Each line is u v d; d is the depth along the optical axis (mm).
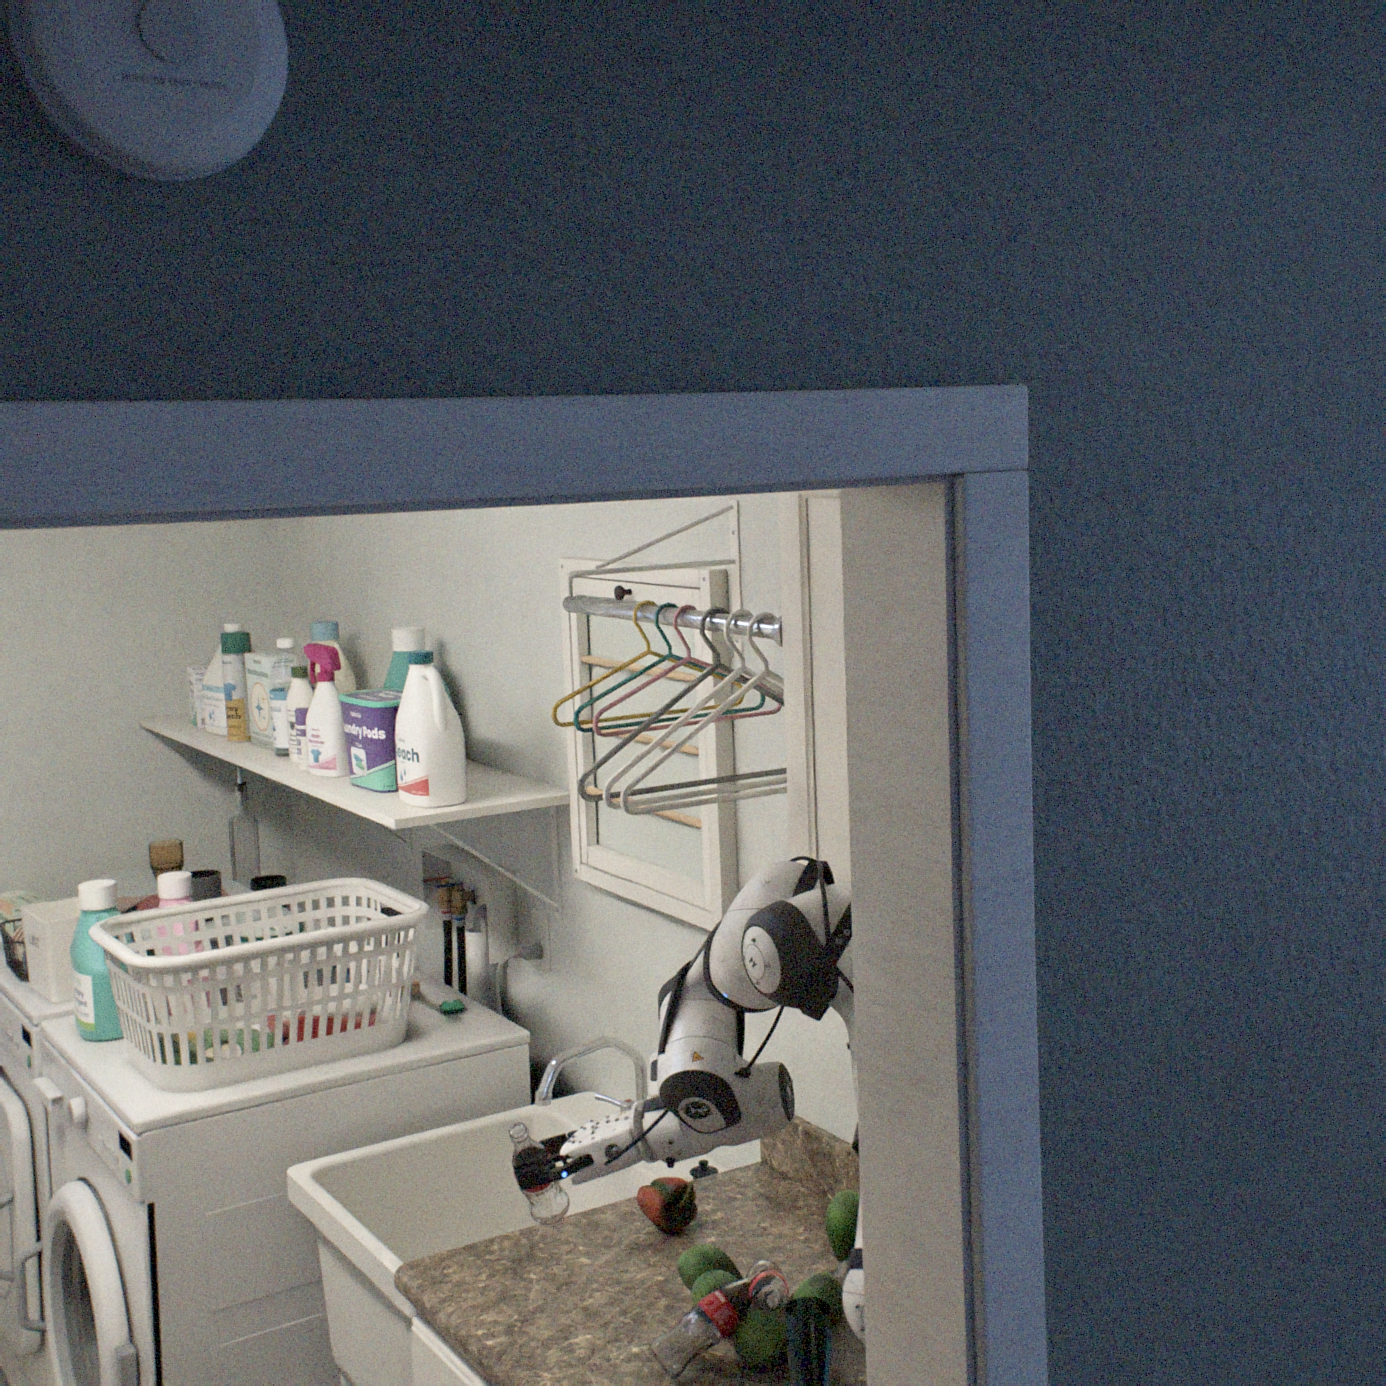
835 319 1222
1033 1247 1370
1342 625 1499
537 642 3574
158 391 1003
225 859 4842
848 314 1227
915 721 1335
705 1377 2358
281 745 4003
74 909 3999
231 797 4834
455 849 3978
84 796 4647
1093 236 1328
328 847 4703
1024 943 1340
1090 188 1322
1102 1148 1416
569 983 3602
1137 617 1386
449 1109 3443
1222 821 1451
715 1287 2447
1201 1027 1459
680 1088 2181
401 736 3421
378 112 1051
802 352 1211
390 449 1057
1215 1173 1481
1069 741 1363
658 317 1154
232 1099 3232
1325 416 1465
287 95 1025
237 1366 3283
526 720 3651
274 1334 3312
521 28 1091
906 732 1345
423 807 3396
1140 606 1386
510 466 1096
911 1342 1420
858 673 1389
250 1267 3276
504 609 3685
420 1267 2697
